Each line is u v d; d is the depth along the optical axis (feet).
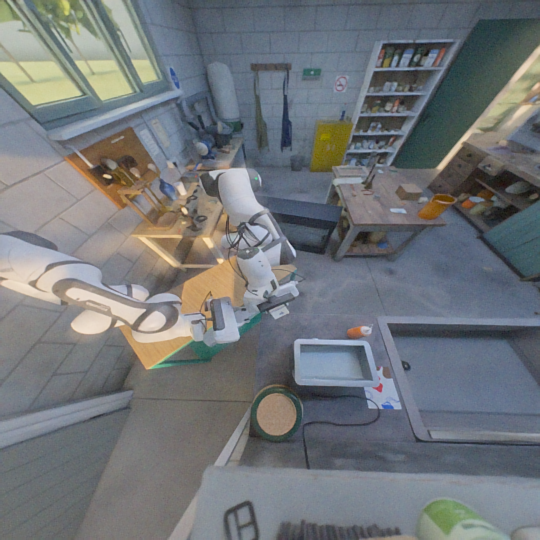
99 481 3.603
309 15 7.414
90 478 3.422
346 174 6.934
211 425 4.127
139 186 3.897
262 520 0.778
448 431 2.080
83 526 3.261
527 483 0.844
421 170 12.737
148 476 3.639
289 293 1.876
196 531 0.762
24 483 2.538
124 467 3.722
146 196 4.520
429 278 6.714
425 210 4.946
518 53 7.927
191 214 5.331
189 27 7.347
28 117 2.837
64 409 3.105
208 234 4.733
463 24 7.529
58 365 3.291
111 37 4.274
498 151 7.595
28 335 2.891
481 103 9.500
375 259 7.354
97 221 3.918
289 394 2.175
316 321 2.986
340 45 8.112
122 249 4.539
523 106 16.261
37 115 2.988
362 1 7.095
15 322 2.747
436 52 7.824
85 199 3.672
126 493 3.501
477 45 7.766
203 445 3.918
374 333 2.848
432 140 11.183
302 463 1.608
